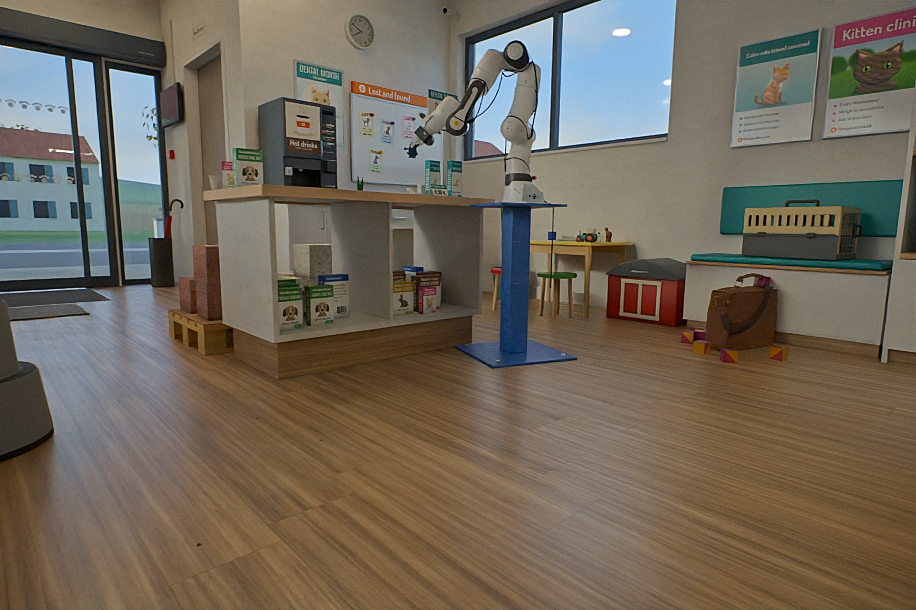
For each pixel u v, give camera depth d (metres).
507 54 2.335
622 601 0.890
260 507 1.173
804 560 1.007
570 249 3.779
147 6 5.183
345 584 0.924
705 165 3.564
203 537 1.058
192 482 1.283
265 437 1.561
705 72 3.512
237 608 0.864
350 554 1.009
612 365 2.432
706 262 3.147
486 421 1.710
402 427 1.651
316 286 2.277
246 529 1.088
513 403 1.889
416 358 2.519
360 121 4.632
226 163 2.353
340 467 1.372
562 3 4.387
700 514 1.166
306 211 3.828
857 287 2.644
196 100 4.972
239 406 1.824
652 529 1.105
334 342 2.302
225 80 4.177
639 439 1.578
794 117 3.146
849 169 2.993
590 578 0.948
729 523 1.131
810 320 2.805
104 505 1.174
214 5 4.221
